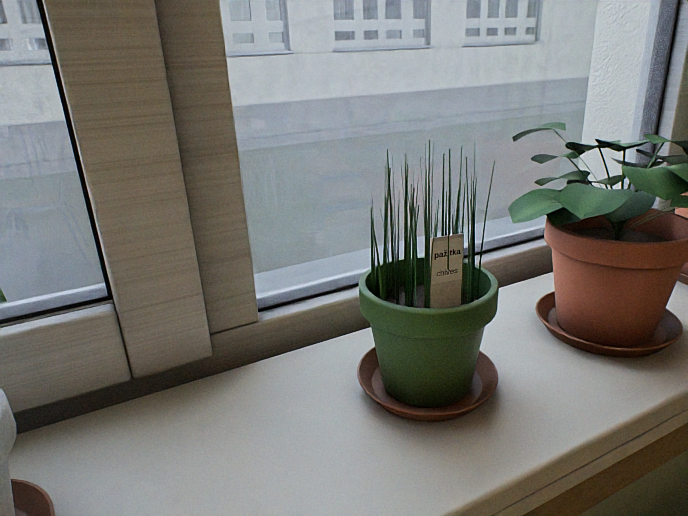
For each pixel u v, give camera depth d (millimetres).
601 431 398
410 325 382
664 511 685
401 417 424
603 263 458
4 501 296
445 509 336
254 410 441
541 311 562
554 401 434
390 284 459
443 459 378
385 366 431
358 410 435
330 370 493
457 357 404
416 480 360
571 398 437
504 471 364
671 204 487
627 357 490
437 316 375
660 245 439
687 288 622
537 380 463
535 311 585
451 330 380
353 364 501
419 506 339
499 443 391
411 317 379
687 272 640
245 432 415
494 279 423
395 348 408
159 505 350
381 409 435
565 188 445
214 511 343
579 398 436
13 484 355
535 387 453
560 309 532
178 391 472
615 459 415
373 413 430
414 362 405
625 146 509
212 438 410
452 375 412
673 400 432
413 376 413
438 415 402
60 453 402
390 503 343
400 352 407
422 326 379
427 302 402
